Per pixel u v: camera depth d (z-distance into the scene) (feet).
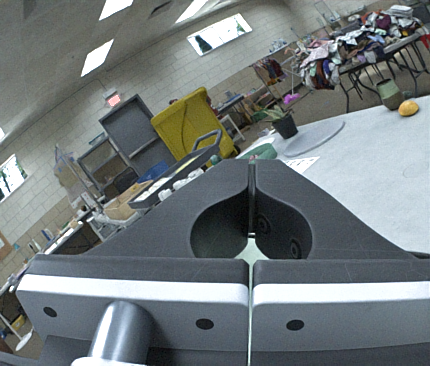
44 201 22.154
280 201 0.326
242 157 5.279
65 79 18.854
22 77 13.308
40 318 0.210
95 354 0.164
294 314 0.189
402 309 0.185
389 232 1.981
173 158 26.500
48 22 10.179
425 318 0.190
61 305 0.199
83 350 0.212
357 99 15.447
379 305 0.183
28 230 21.768
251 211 0.372
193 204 0.324
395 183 2.370
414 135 2.784
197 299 0.188
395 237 1.908
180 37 25.322
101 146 23.617
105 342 0.169
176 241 0.279
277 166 0.387
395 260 0.204
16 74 12.427
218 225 0.340
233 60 27.458
